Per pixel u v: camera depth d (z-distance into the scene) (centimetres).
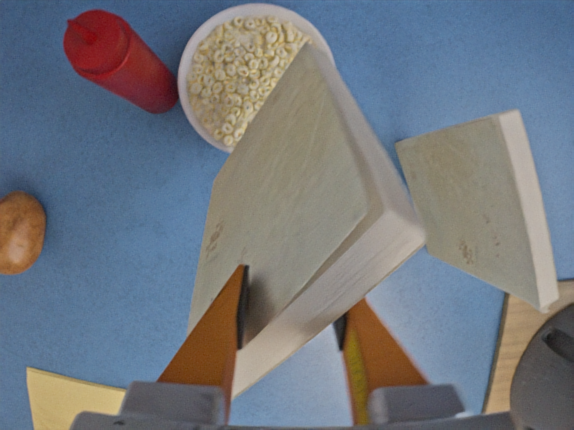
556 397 38.6
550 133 43.5
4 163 39.7
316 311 11.8
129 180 41.1
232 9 33.7
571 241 45.6
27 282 41.6
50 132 39.7
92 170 40.6
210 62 35.4
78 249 41.6
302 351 44.8
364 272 10.7
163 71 32.9
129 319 43.0
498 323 46.2
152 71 29.8
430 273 44.6
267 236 15.6
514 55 42.0
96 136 40.2
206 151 41.3
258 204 18.5
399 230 9.7
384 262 10.5
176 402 7.4
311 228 12.0
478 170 26.5
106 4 38.3
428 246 43.4
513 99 42.7
